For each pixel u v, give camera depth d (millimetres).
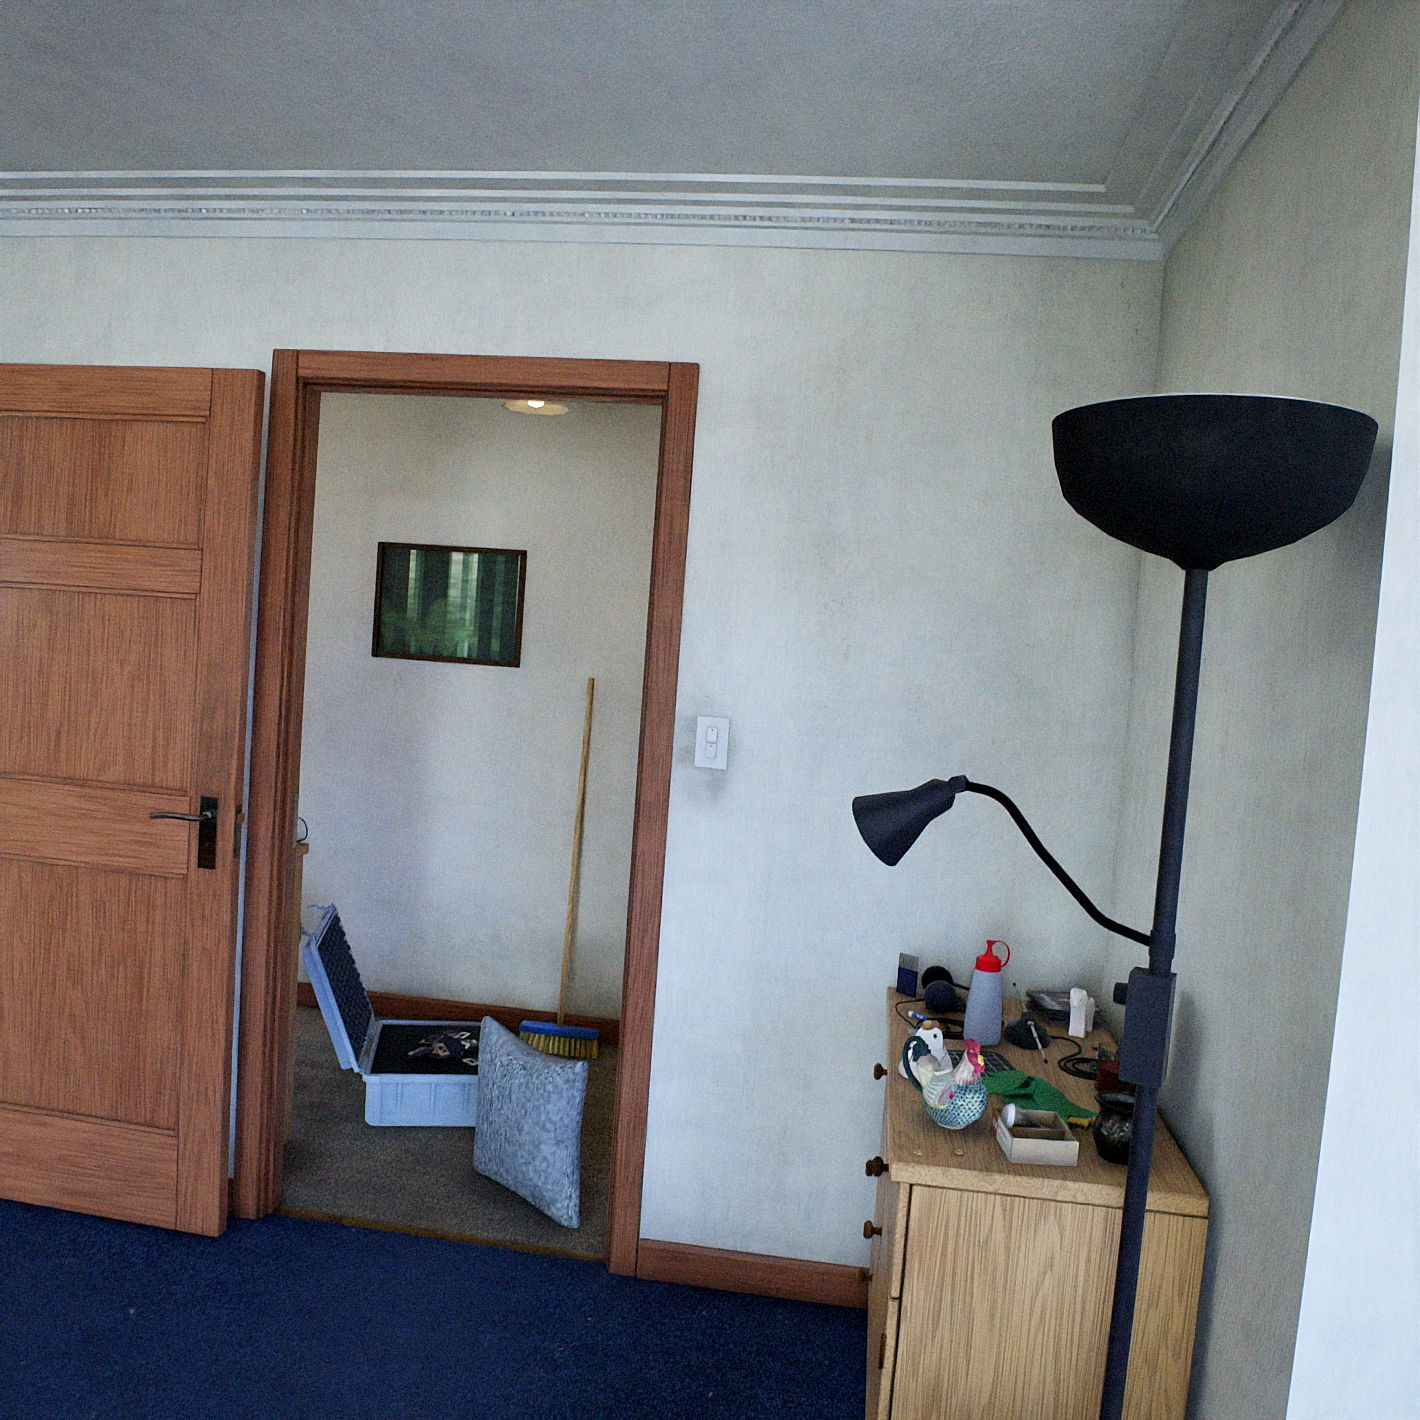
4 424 2807
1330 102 1568
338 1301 2601
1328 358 1524
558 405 3561
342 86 2206
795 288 2663
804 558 2688
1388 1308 1344
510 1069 3121
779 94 2128
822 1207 2750
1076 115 2118
